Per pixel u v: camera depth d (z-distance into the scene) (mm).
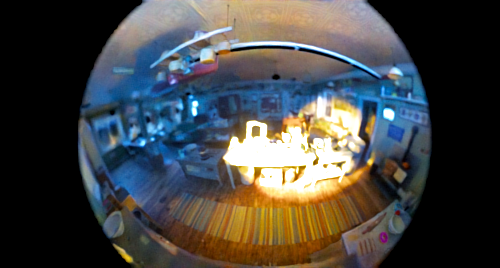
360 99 2141
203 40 819
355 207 953
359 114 2345
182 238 753
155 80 2250
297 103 7180
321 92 5055
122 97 1661
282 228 1064
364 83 1734
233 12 651
